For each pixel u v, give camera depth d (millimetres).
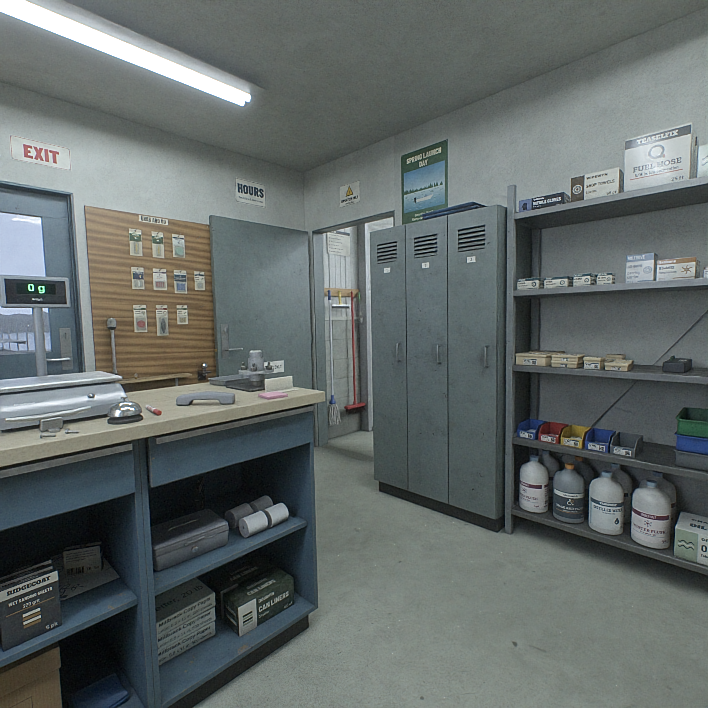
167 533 1392
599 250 2294
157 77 2281
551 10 1927
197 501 1611
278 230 3644
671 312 2094
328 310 4260
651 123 2096
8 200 2499
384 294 2774
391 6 1881
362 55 2225
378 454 2912
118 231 2845
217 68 2212
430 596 1845
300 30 2024
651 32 2070
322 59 2252
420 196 3067
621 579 1935
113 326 2776
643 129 2120
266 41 2098
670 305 2094
